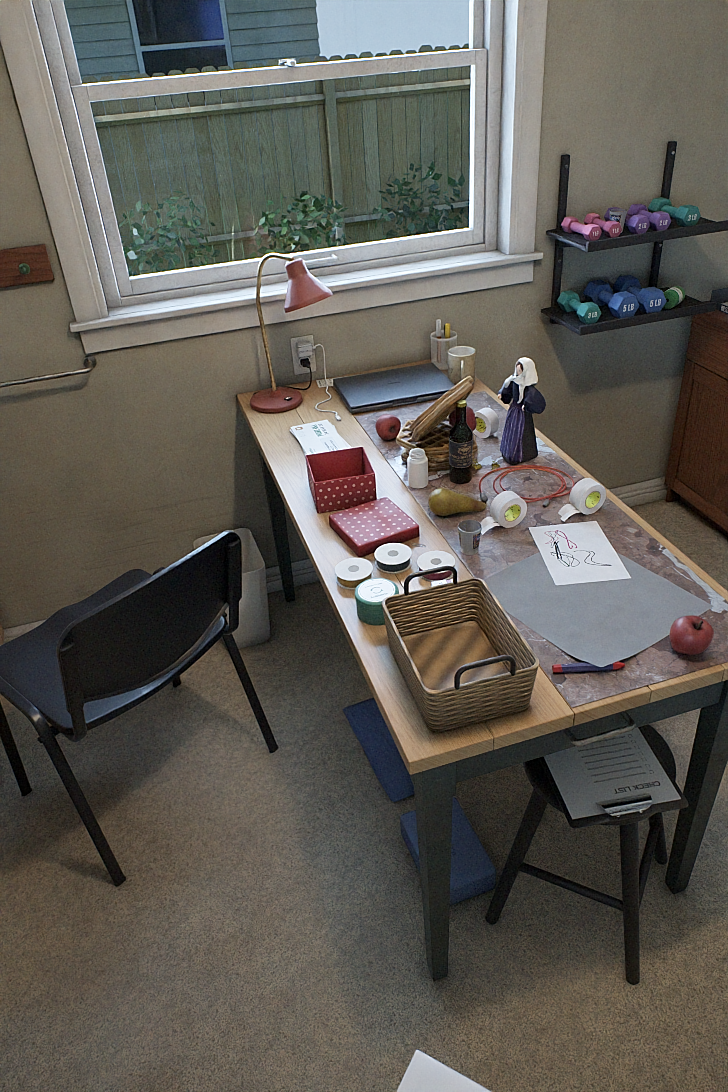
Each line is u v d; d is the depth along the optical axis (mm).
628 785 1504
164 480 2495
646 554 1605
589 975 1663
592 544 1643
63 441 2333
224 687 2443
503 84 2246
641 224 2292
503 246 2463
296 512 1826
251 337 2342
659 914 1762
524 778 2090
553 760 1564
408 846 1914
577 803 1478
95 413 2319
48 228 2034
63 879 1928
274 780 2136
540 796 1565
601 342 2720
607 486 3071
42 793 2149
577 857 1890
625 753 1567
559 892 1820
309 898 1846
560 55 2192
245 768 2176
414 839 1873
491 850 1920
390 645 1399
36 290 2101
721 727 1482
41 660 1908
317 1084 1526
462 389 1803
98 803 2109
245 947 1759
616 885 1825
